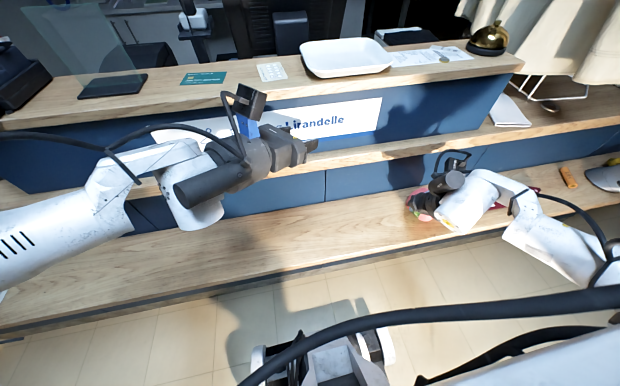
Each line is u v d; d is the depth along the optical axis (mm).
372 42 538
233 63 523
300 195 727
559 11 564
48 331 1157
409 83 492
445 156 725
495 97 584
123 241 692
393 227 712
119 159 248
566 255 322
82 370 1056
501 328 1143
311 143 463
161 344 1117
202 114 464
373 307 1210
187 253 665
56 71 1647
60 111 404
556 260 332
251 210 734
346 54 539
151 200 615
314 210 756
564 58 613
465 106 586
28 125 404
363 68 448
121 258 658
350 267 1340
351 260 1242
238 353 1090
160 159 271
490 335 1124
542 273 1312
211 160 317
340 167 665
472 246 1421
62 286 610
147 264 646
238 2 631
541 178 833
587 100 752
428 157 711
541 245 343
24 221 212
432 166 750
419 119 588
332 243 680
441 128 628
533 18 635
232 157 333
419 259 1373
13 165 466
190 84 460
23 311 573
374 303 1222
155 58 646
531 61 648
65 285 612
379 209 755
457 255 1386
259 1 619
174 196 299
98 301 586
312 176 671
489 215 736
